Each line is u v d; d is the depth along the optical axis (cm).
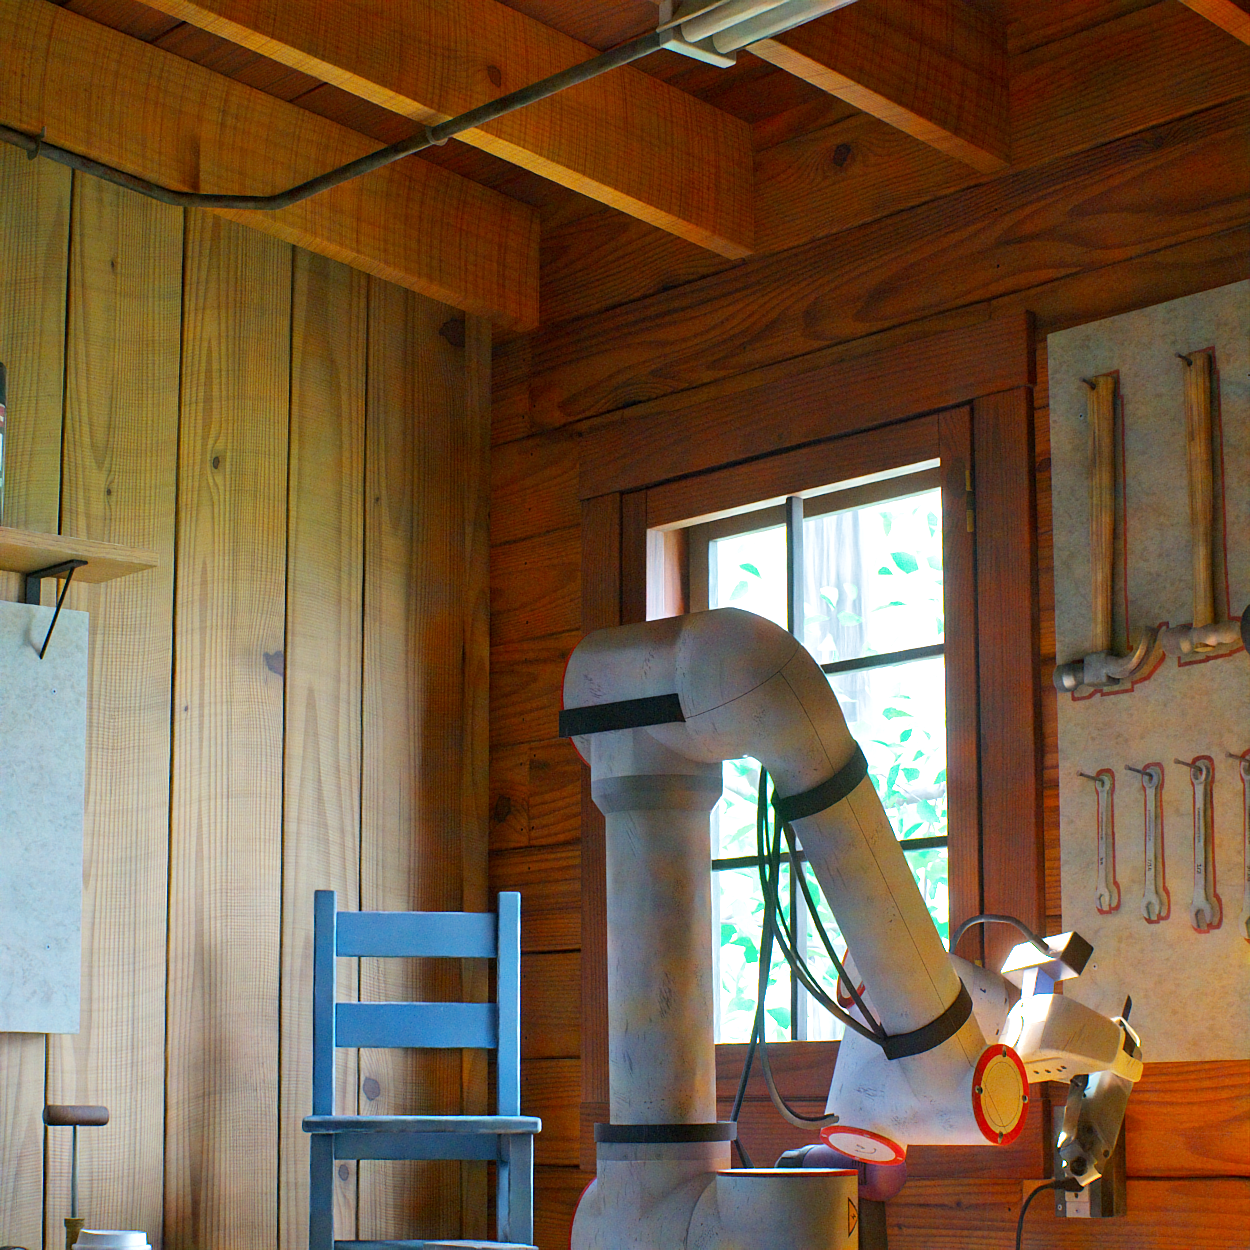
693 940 224.8
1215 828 292.2
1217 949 290.3
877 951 225.1
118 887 353.1
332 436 385.1
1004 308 328.2
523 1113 383.9
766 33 290.7
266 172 368.9
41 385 353.9
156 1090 353.2
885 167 346.4
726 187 362.2
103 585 356.9
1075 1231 305.4
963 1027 228.4
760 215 364.0
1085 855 305.9
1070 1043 238.5
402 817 385.6
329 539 382.7
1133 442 306.4
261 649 372.8
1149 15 314.6
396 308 395.5
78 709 348.4
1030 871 313.9
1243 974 287.3
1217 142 305.1
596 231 390.7
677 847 225.2
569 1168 375.2
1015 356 323.5
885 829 223.7
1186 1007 292.7
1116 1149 299.7
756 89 356.5
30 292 354.3
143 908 355.3
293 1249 364.5
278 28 315.0
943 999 227.0
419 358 397.3
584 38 346.7
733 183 363.1
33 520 350.8
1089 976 303.6
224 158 364.4
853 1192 213.4
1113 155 317.0
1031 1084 310.4
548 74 342.9
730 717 219.4
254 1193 361.5
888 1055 229.5
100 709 354.4
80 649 349.6
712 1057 225.6
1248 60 302.7
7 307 351.7
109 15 351.3
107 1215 346.0
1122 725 303.6
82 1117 334.1
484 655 399.1
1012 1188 313.3
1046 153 325.3
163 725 360.7
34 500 351.2
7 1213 336.3
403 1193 377.9
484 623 399.8
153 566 344.2
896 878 224.0
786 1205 210.0
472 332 404.6
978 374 327.8
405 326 396.2
